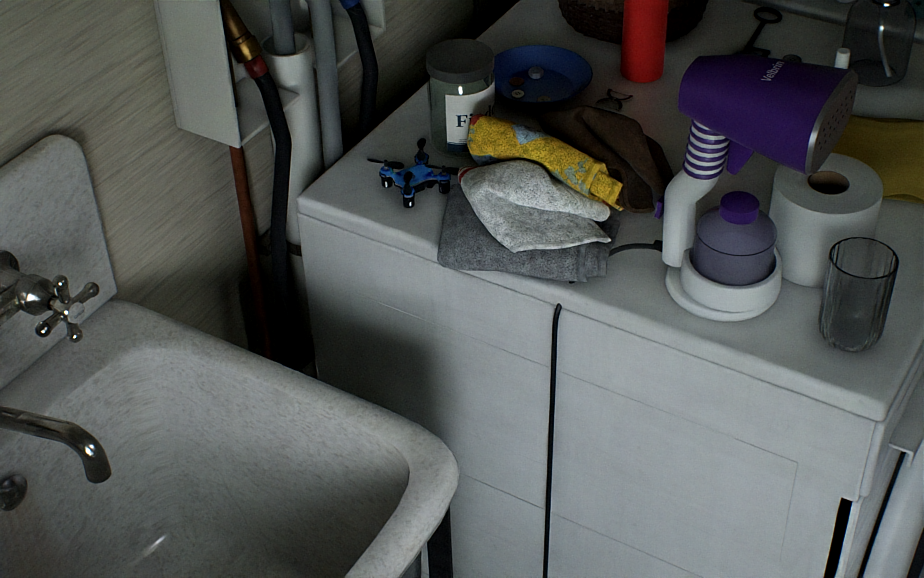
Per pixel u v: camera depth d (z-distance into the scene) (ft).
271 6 5.215
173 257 5.431
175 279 5.488
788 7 6.363
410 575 4.481
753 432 4.719
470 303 5.112
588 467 5.286
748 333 4.634
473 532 5.943
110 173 4.949
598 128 5.109
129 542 5.190
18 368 4.717
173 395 4.975
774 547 4.988
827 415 4.497
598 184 4.947
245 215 5.565
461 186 5.037
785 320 4.678
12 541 4.646
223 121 5.022
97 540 5.040
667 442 4.972
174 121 5.171
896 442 4.662
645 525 5.307
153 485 5.191
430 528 4.229
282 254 5.418
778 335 4.622
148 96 4.997
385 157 5.488
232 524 5.262
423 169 5.280
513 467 5.538
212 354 4.803
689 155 4.517
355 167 5.441
